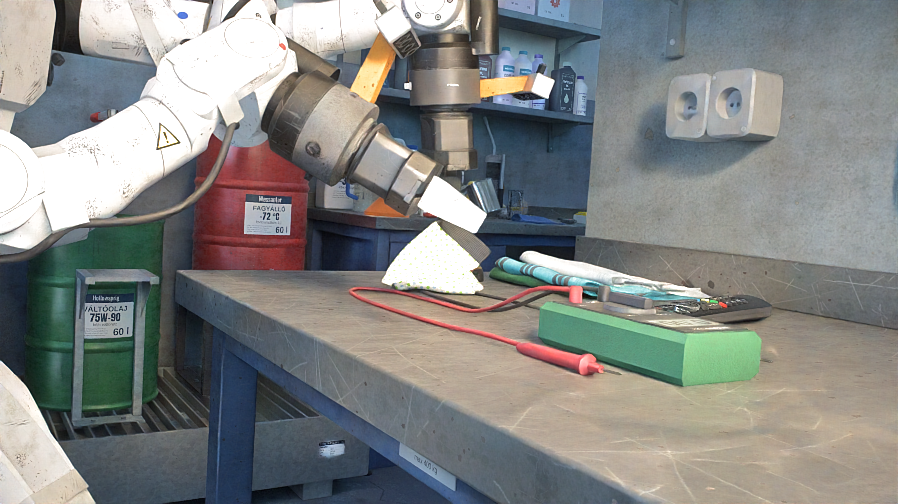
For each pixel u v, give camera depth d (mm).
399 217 2774
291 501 2539
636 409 458
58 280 2387
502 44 3716
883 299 882
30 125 2748
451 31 964
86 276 2157
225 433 964
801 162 992
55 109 2783
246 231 2721
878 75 912
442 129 970
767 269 1007
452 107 980
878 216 909
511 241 3035
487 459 415
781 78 1013
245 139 792
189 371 2998
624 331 565
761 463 374
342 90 744
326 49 1010
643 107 1220
